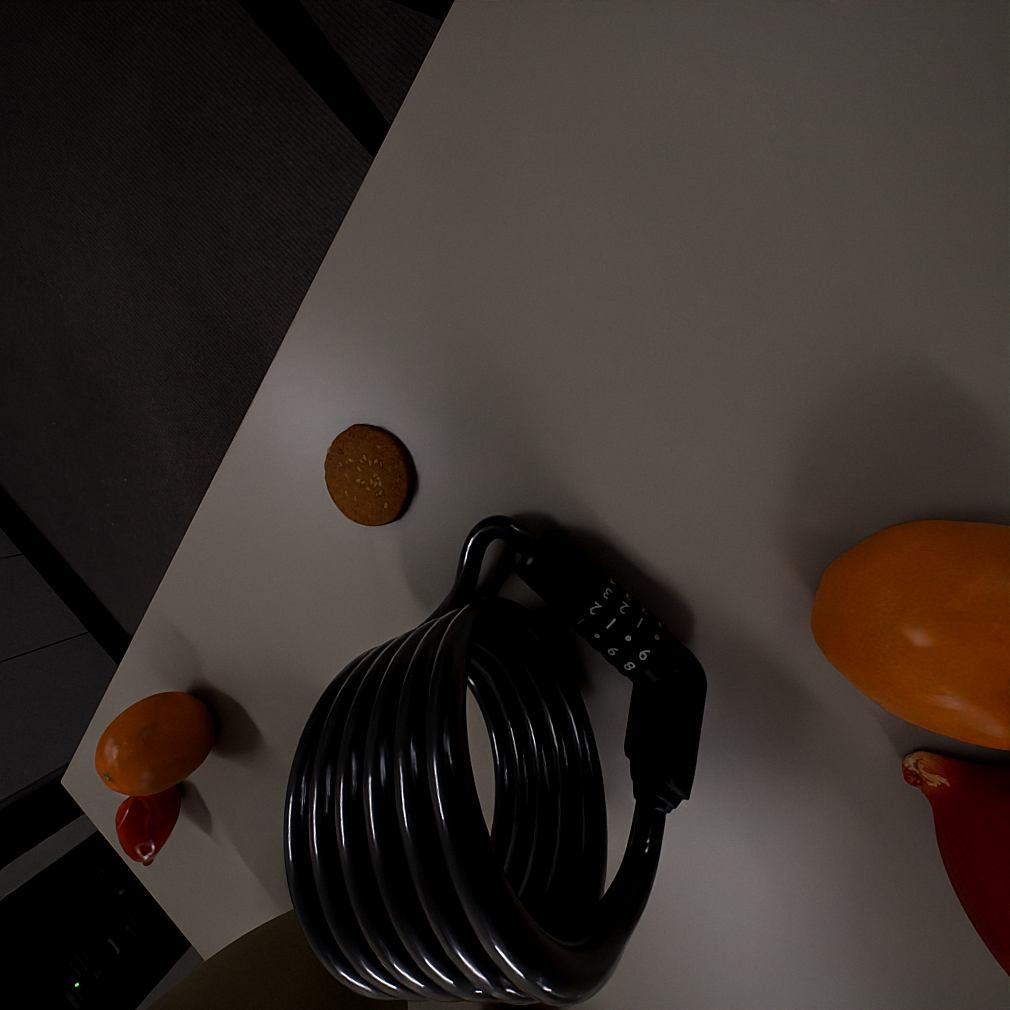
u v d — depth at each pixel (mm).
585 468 148
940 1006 149
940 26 97
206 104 970
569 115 126
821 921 157
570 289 136
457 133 137
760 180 114
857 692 135
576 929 98
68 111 1110
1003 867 100
